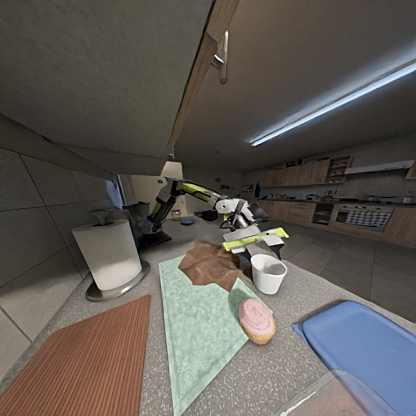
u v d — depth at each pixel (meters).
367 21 0.536
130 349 0.161
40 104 0.165
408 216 1.495
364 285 0.972
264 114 1.166
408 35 0.588
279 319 0.197
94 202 0.437
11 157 0.194
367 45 0.625
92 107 0.173
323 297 0.235
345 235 2.046
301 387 0.128
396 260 1.301
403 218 1.527
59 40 0.098
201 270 0.310
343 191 2.301
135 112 0.185
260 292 0.250
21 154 0.211
